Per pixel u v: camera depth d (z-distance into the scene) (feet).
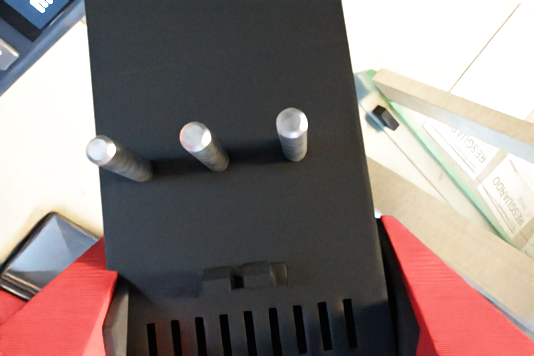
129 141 0.312
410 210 1.251
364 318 0.290
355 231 0.296
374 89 1.654
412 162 1.824
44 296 0.281
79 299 0.280
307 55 0.311
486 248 1.071
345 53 0.310
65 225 1.417
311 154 0.303
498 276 1.023
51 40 0.879
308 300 0.293
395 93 1.491
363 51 1.590
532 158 1.137
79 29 1.268
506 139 1.157
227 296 0.296
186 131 0.243
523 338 0.259
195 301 0.297
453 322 0.268
